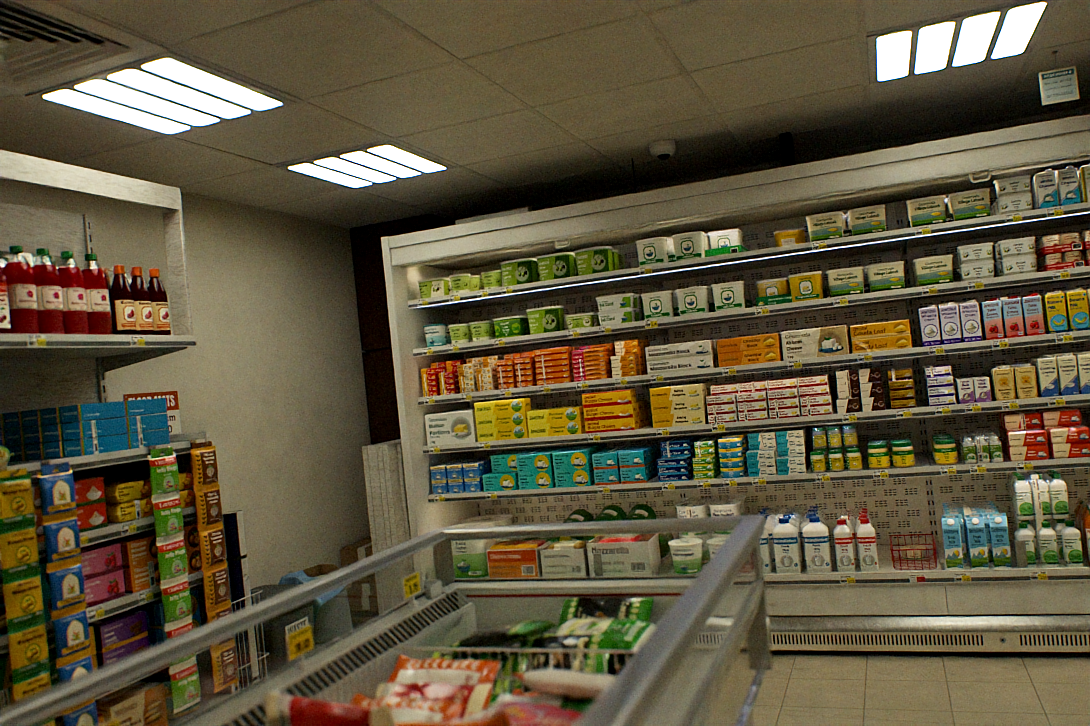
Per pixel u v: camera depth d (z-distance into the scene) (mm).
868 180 3759
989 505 3974
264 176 3931
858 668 3651
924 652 3752
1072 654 3537
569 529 2525
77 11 2159
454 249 4474
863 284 3950
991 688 3291
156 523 2981
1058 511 3710
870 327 3903
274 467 4466
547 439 4443
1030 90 3792
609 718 1090
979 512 3857
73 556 2657
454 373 4665
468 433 4624
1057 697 3143
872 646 3753
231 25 2345
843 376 4053
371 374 5301
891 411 3858
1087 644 3460
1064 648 3490
